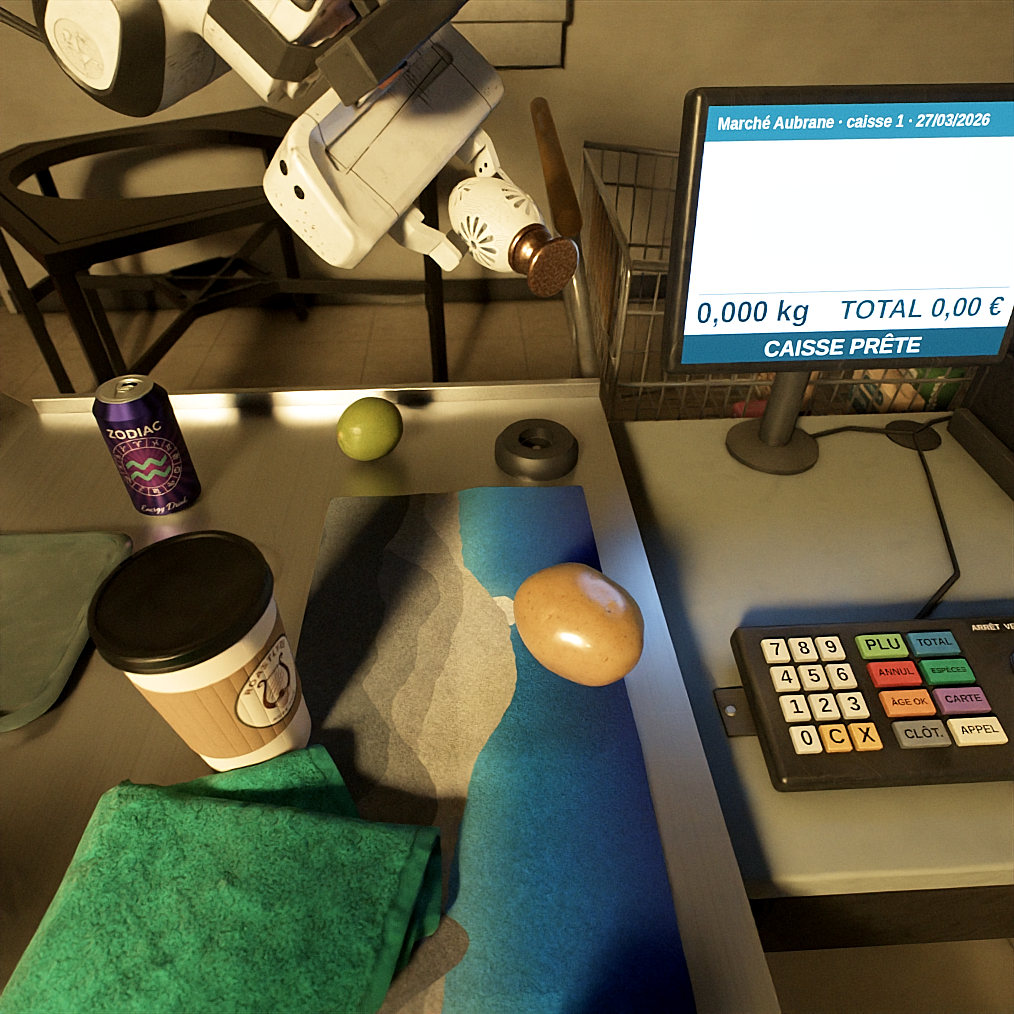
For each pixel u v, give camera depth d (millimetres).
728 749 509
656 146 2661
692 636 588
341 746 463
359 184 416
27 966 333
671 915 386
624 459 777
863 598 620
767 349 628
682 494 730
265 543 618
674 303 608
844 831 464
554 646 460
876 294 610
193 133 2168
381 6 369
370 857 379
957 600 617
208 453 721
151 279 2111
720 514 706
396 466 703
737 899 395
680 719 482
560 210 767
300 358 2646
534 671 508
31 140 2542
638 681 506
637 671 513
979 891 477
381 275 2927
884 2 2404
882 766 480
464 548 607
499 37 2312
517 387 788
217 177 2653
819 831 464
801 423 830
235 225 1593
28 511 652
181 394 774
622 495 667
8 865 410
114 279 2119
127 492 673
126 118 2512
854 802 479
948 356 640
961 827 465
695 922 386
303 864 371
